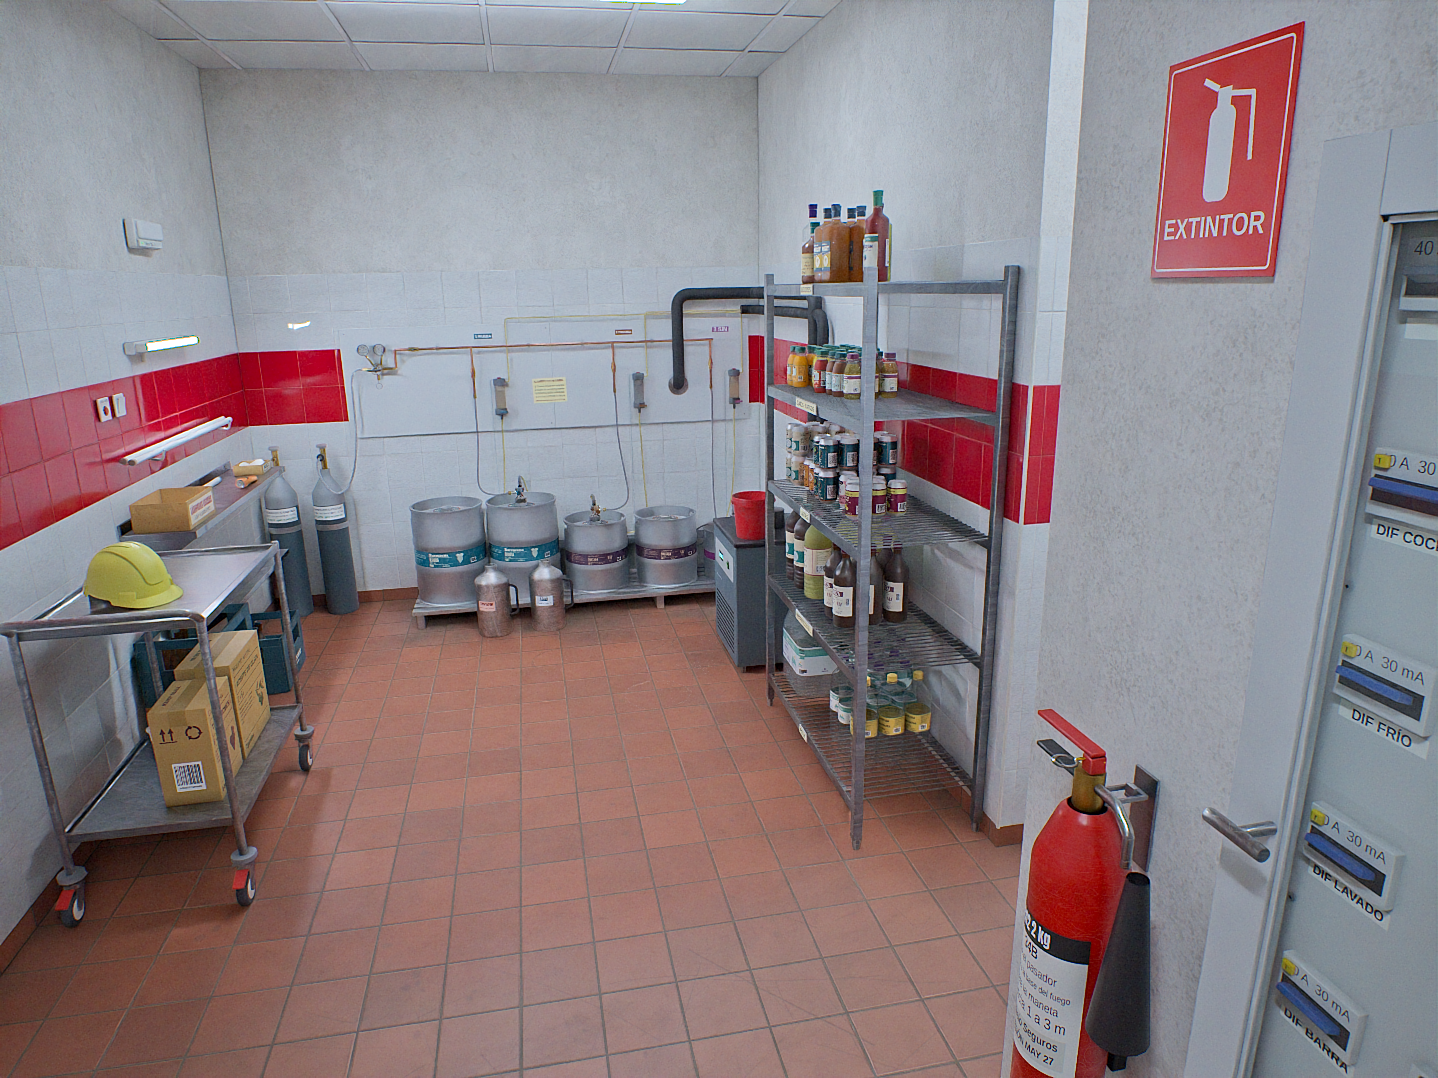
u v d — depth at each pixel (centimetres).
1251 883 68.7
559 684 417.4
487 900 269.3
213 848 296.4
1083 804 100.7
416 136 475.8
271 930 257.3
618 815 312.3
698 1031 219.9
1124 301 101.9
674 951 247.1
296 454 504.3
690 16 385.3
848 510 300.3
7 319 267.0
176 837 302.6
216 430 443.0
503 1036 219.3
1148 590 101.5
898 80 321.3
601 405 529.7
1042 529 263.3
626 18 386.0
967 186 278.0
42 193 291.8
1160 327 96.4
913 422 330.2
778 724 375.2
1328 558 60.3
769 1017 223.8
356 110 467.0
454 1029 221.6
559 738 367.0
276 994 233.3
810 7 375.6
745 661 421.8
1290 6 76.7
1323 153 57.9
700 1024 222.0
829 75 390.0
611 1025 222.2
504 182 490.2
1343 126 72.7
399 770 344.2
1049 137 234.3
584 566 506.5
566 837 300.1
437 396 510.0
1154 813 102.0
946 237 294.4
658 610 511.0
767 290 344.4
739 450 555.2
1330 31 73.1
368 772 343.0
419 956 246.6
